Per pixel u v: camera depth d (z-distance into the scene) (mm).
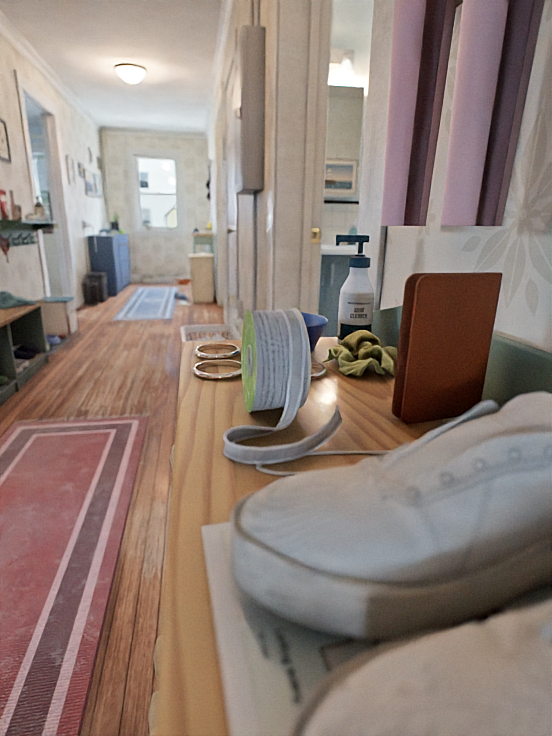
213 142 5620
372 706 121
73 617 1098
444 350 402
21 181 3601
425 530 193
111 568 1256
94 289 5458
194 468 333
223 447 365
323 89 1603
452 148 404
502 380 428
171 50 3783
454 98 397
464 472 206
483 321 409
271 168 1694
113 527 1427
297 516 200
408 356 391
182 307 5339
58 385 2688
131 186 7127
